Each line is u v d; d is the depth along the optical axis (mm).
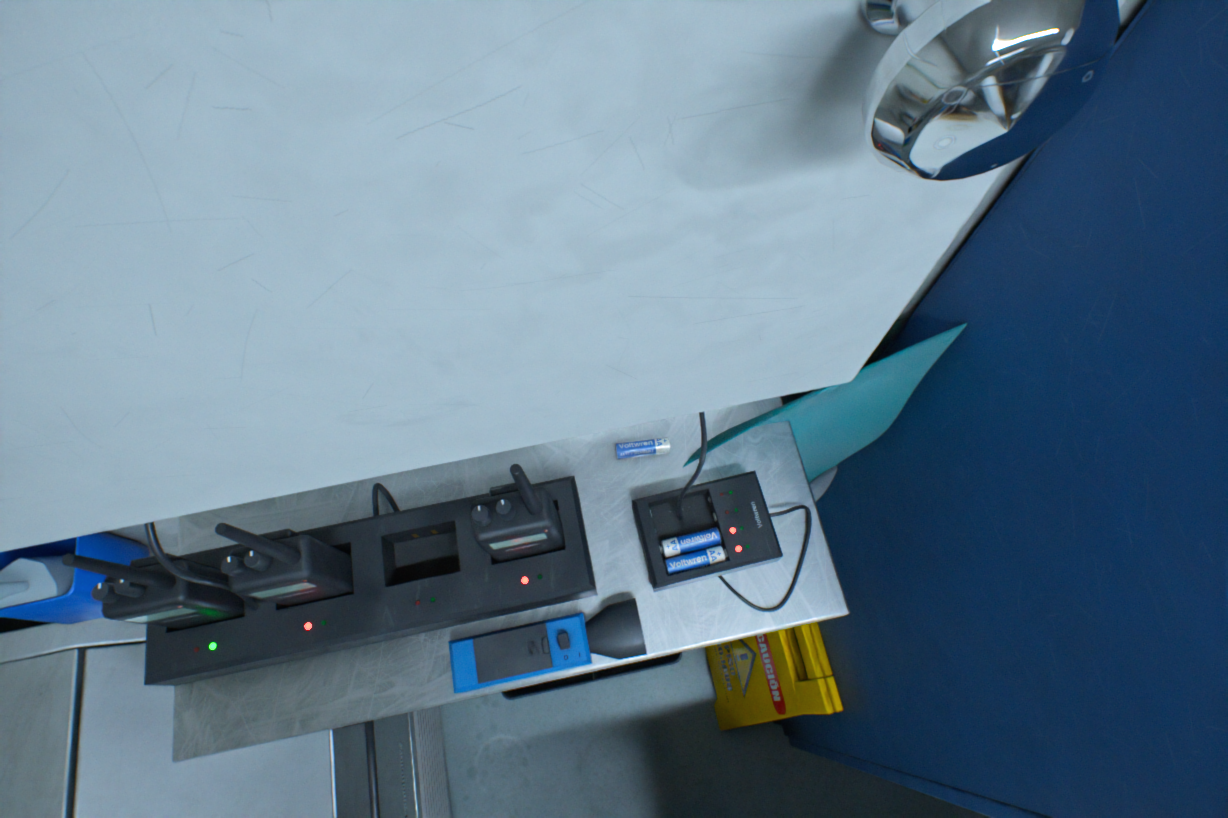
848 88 131
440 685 572
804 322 221
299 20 98
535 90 117
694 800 1549
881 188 163
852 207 168
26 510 232
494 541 498
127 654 830
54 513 239
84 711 783
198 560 564
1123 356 390
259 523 624
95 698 794
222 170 119
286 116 112
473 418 238
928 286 581
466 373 206
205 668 535
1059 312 432
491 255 156
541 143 128
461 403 225
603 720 1611
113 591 471
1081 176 394
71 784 761
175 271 140
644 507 593
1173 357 358
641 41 112
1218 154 314
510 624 588
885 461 726
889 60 97
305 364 183
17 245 125
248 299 153
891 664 819
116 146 110
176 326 156
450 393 216
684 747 1588
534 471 638
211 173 119
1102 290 395
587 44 111
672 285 184
